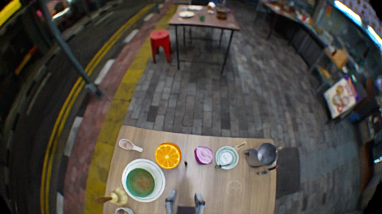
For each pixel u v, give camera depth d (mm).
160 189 389
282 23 2841
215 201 373
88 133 1253
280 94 1559
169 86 1631
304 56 1999
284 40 2582
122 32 2635
